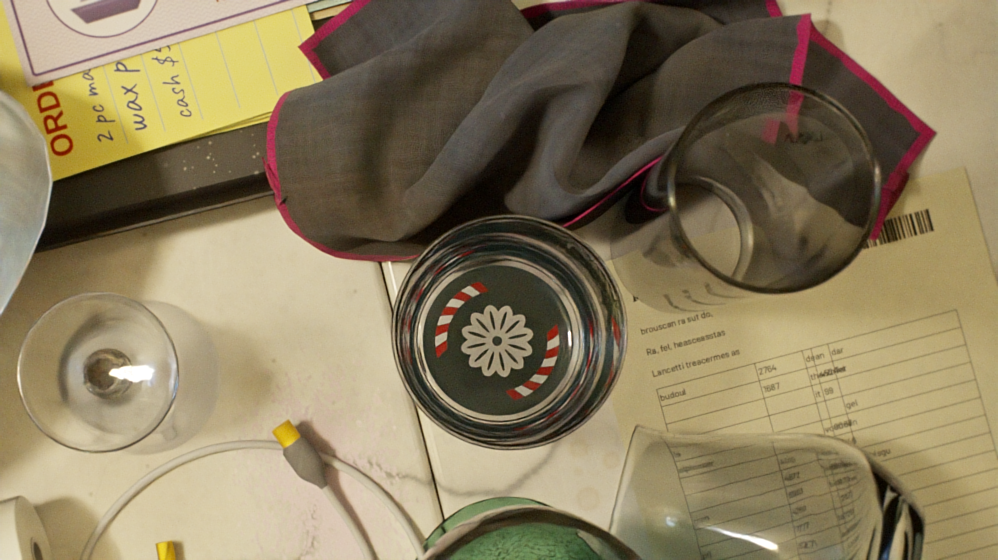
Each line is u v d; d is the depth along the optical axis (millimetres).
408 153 656
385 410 679
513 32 649
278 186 655
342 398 679
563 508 678
